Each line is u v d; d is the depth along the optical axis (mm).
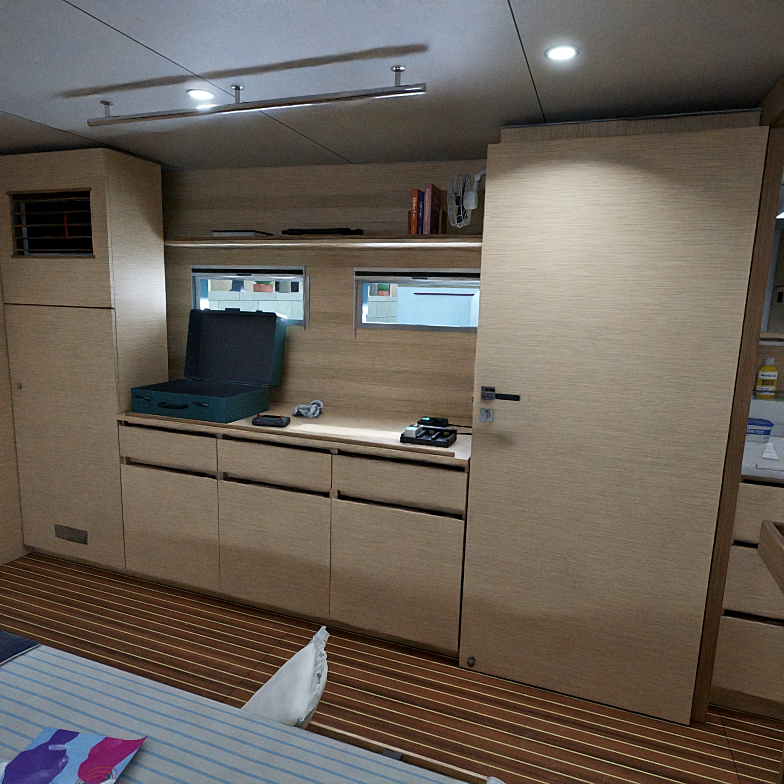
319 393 2903
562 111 1861
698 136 1622
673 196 1666
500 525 2001
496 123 2007
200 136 2287
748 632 1870
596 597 1920
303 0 1206
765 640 1856
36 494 2839
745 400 1715
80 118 2091
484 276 1893
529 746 1778
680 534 1797
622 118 1807
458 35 1346
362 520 2205
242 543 2429
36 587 2633
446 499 2069
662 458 1782
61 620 2378
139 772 964
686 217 1663
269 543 2378
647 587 1856
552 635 1994
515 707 1946
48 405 2717
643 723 1889
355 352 2814
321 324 2845
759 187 1589
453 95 1743
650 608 1863
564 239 1789
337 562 2274
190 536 2525
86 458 2680
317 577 2319
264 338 2871
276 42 1412
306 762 995
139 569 2665
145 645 2227
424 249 2603
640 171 1687
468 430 2453
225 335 2952
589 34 1322
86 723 1072
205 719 1091
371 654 2212
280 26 1327
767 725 1896
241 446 2355
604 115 1888
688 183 1648
